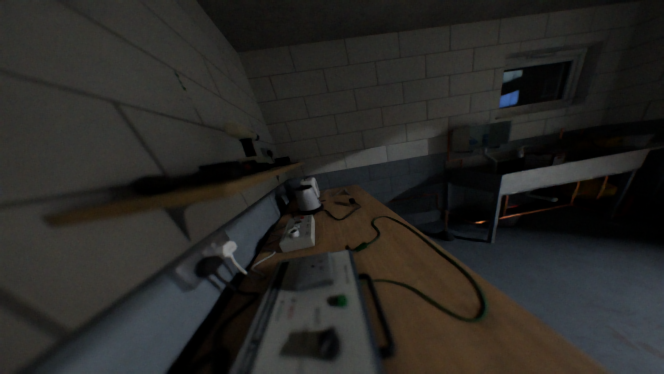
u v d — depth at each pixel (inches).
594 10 45.58
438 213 66.04
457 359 8.31
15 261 6.04
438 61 45.85
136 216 10.10
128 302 8.63
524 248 45.01
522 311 9.95
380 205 31.81
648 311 27.05
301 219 27.08
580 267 36.75
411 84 47.24
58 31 9.09
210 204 16.46
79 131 8.73
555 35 46.80
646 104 50.24
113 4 12.69
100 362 7.21
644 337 24.13
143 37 14.52
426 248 17.11
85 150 8.74
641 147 44.42
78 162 8.36
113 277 8.37
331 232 24.09
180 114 16.09
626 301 28.93
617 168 43.63
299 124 47.78
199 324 11.89
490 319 9.81
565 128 58.29
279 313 10.37
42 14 8.67
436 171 58.78
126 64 12.30
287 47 40.87
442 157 56.99
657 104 48.69
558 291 32.46
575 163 41.41
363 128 50.29
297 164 31.55
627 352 22.93
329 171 54.17
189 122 17.14
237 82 34.25
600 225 49.08
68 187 7.79
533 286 34.25
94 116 9.54
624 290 30.71
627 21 47.60
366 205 33.11
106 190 9.17
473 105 51.53
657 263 34.78
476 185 48.03
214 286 14.08
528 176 41.24
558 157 45.96
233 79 32.55
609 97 55.81
